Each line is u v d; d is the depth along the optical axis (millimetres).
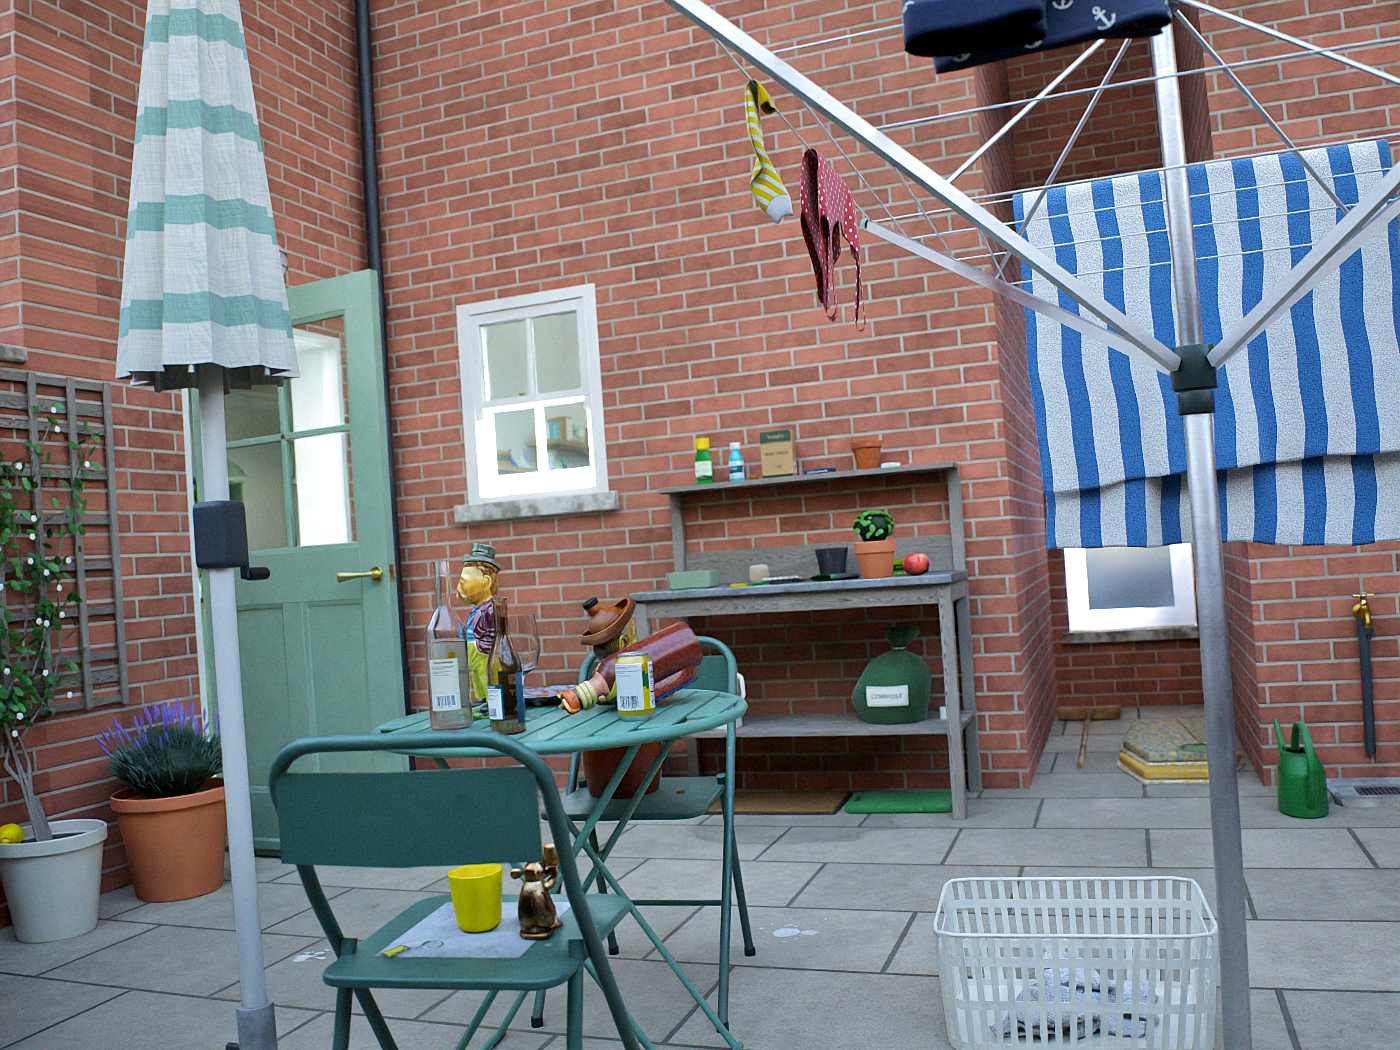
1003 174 5434
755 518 4750
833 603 4149
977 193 4429
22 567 3484
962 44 1355
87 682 3695
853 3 4587
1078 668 6273
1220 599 1841
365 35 5271
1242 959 1832
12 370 3543
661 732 1873
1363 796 3720
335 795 1462
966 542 4458
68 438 3729
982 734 4443
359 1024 2506
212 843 3669
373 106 5287
